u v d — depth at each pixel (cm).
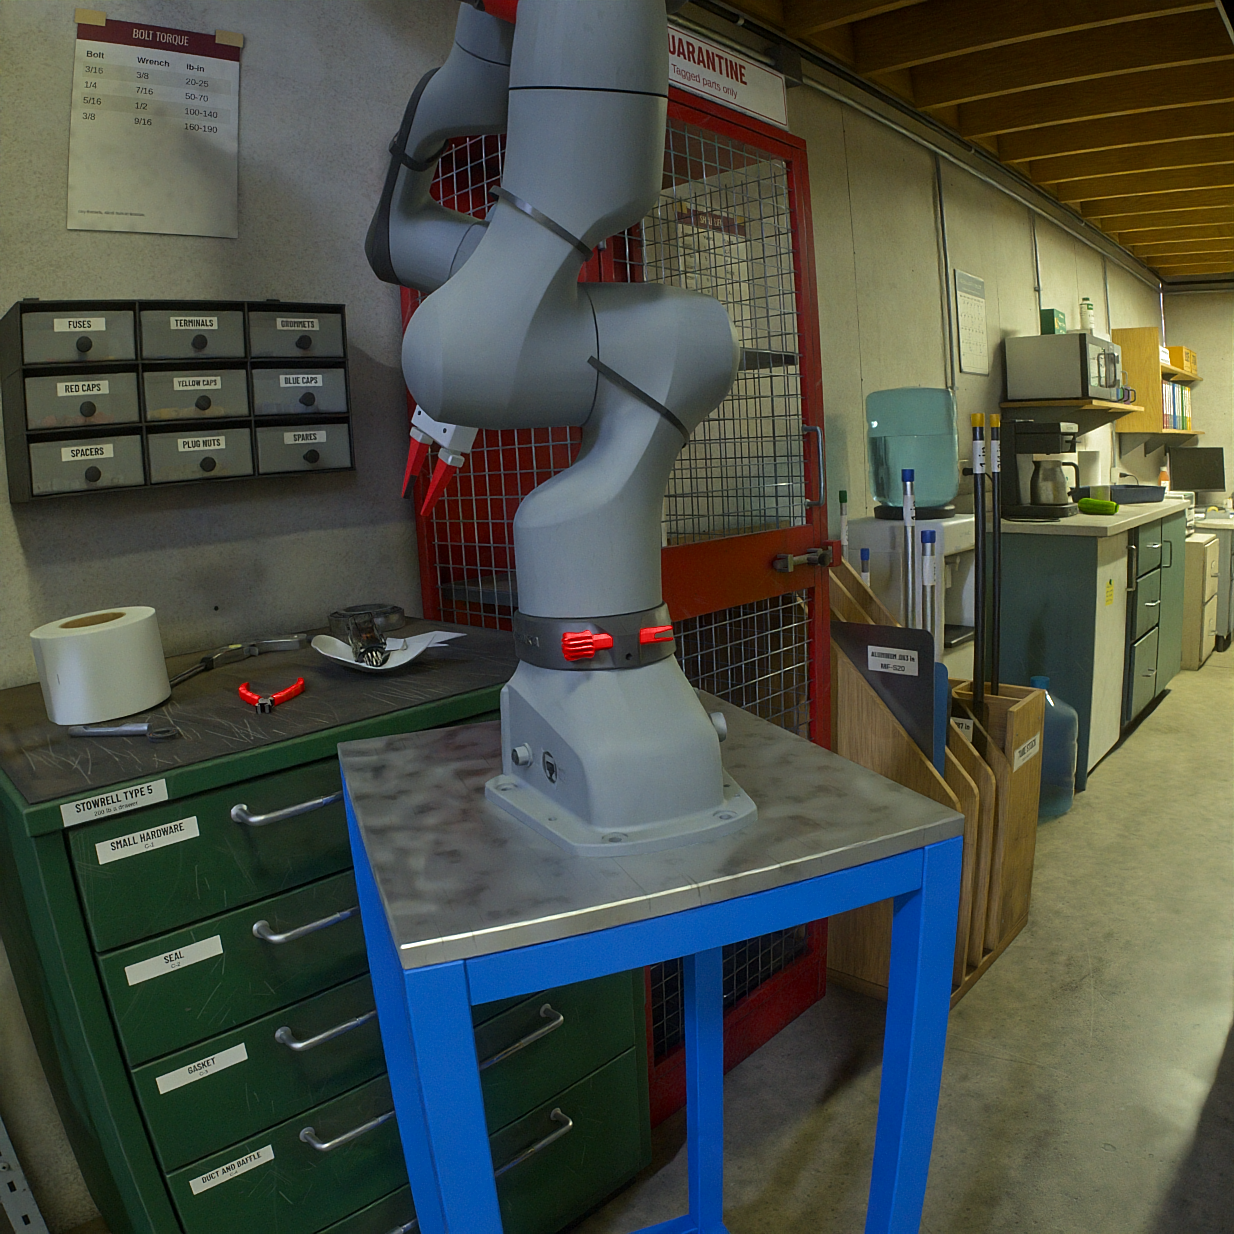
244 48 133.3
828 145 256.8
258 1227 88.2
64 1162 124.3
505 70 71.7
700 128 142.8
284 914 90.1
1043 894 228.2
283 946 90.2
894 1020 64.8
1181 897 214.6
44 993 92.0
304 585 152.7
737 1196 136.2
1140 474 544.7
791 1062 171.8
